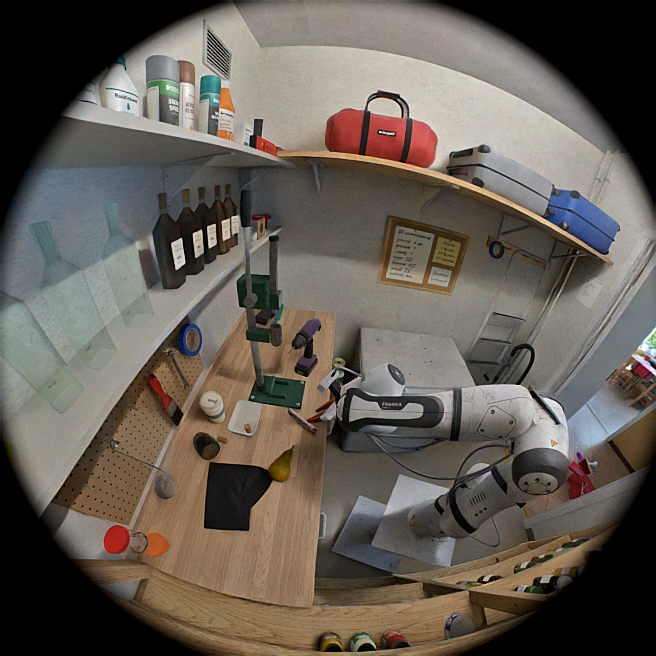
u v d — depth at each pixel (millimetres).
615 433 1329
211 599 302
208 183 660
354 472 1457
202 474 594
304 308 1499
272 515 532
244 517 502
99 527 245
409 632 269
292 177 1014
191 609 266
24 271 153
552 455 202
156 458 506
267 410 863
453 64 517
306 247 1255
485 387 343
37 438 134
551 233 853
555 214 685
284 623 287
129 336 338
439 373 1170
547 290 1238
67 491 195
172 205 510
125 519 316
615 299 684
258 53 549
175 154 318
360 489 1347
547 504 1036
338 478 1411
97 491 262
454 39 377
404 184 1000
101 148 153
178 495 507
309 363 1023
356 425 460
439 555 512
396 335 1422
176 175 476
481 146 559
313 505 579
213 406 705
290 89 701
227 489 570
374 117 600
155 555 186
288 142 892
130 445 403
